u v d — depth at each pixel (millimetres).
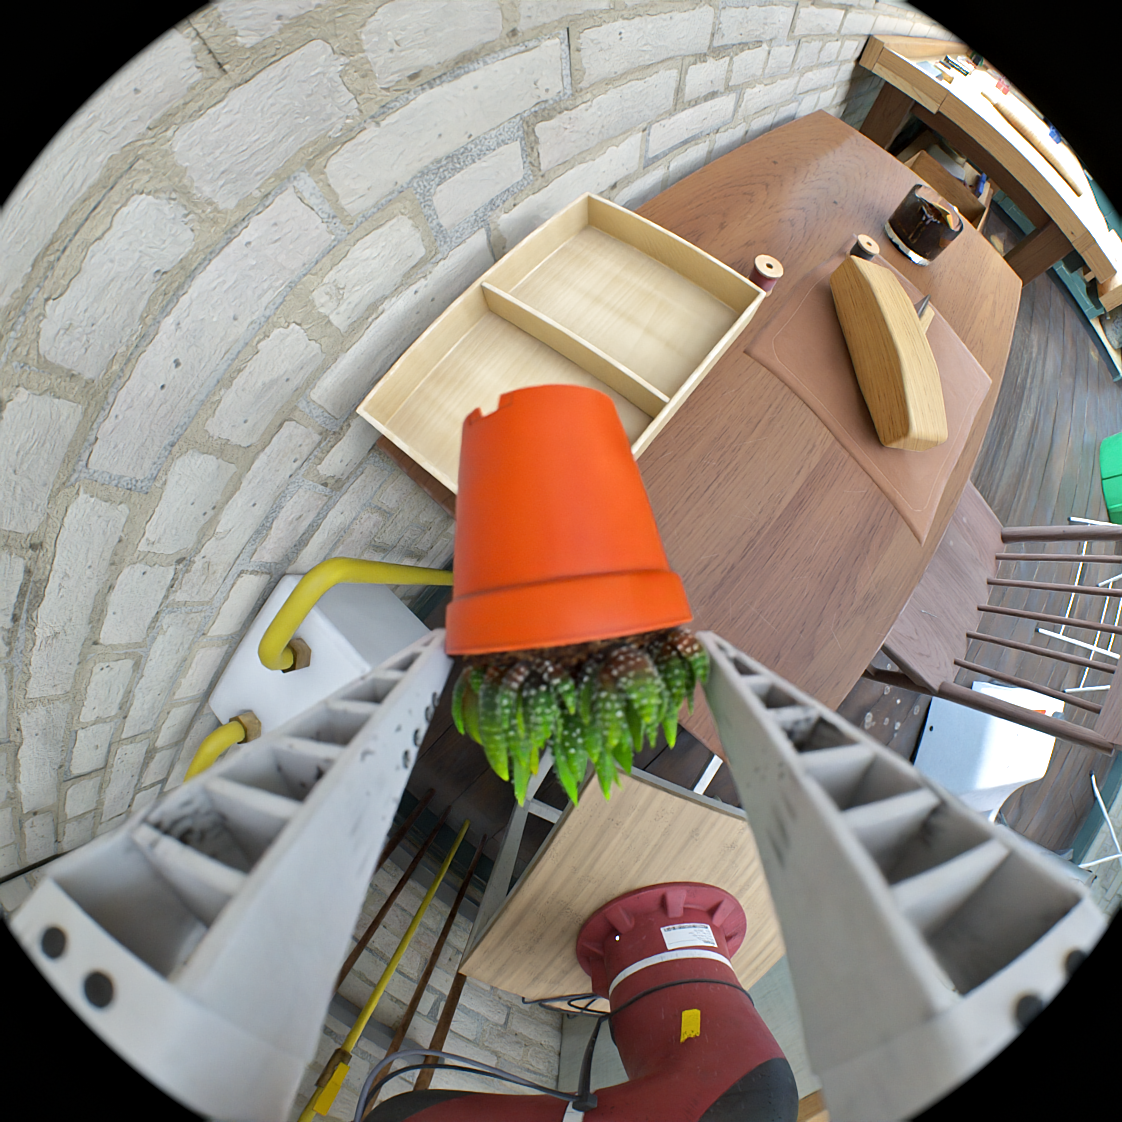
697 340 298
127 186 70
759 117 373
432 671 90
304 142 127
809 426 346
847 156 362
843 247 354
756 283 340
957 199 776
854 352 330
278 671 424
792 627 338
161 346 155
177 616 312
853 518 340
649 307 301
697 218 365
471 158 222
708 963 284
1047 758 615
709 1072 130
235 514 312
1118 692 214
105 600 215
